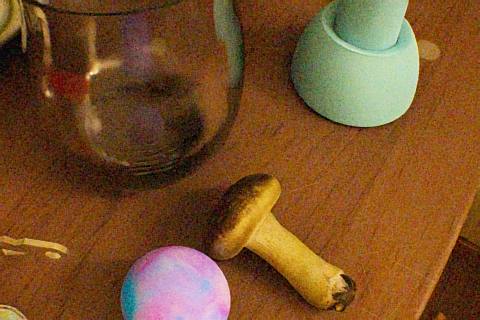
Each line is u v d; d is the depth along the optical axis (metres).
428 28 0.303
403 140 0.261
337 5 0.260
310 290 0.206
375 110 0.254
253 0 0.307
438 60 0.290
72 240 0.228
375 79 0.244
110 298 0.216
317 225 0.236
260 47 0.288
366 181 0.248
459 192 0.247
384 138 0.261
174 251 0.192
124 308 0.188
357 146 0.258
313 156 0.254
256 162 0.251
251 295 0.219
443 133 0.264
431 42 0.297
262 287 0.221
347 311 0.216
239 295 0.219
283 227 0.235
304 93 0.265
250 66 0.281
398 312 0.216
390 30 0.236
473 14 0.312
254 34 0.293
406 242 0.233
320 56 0.249
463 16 0.311
